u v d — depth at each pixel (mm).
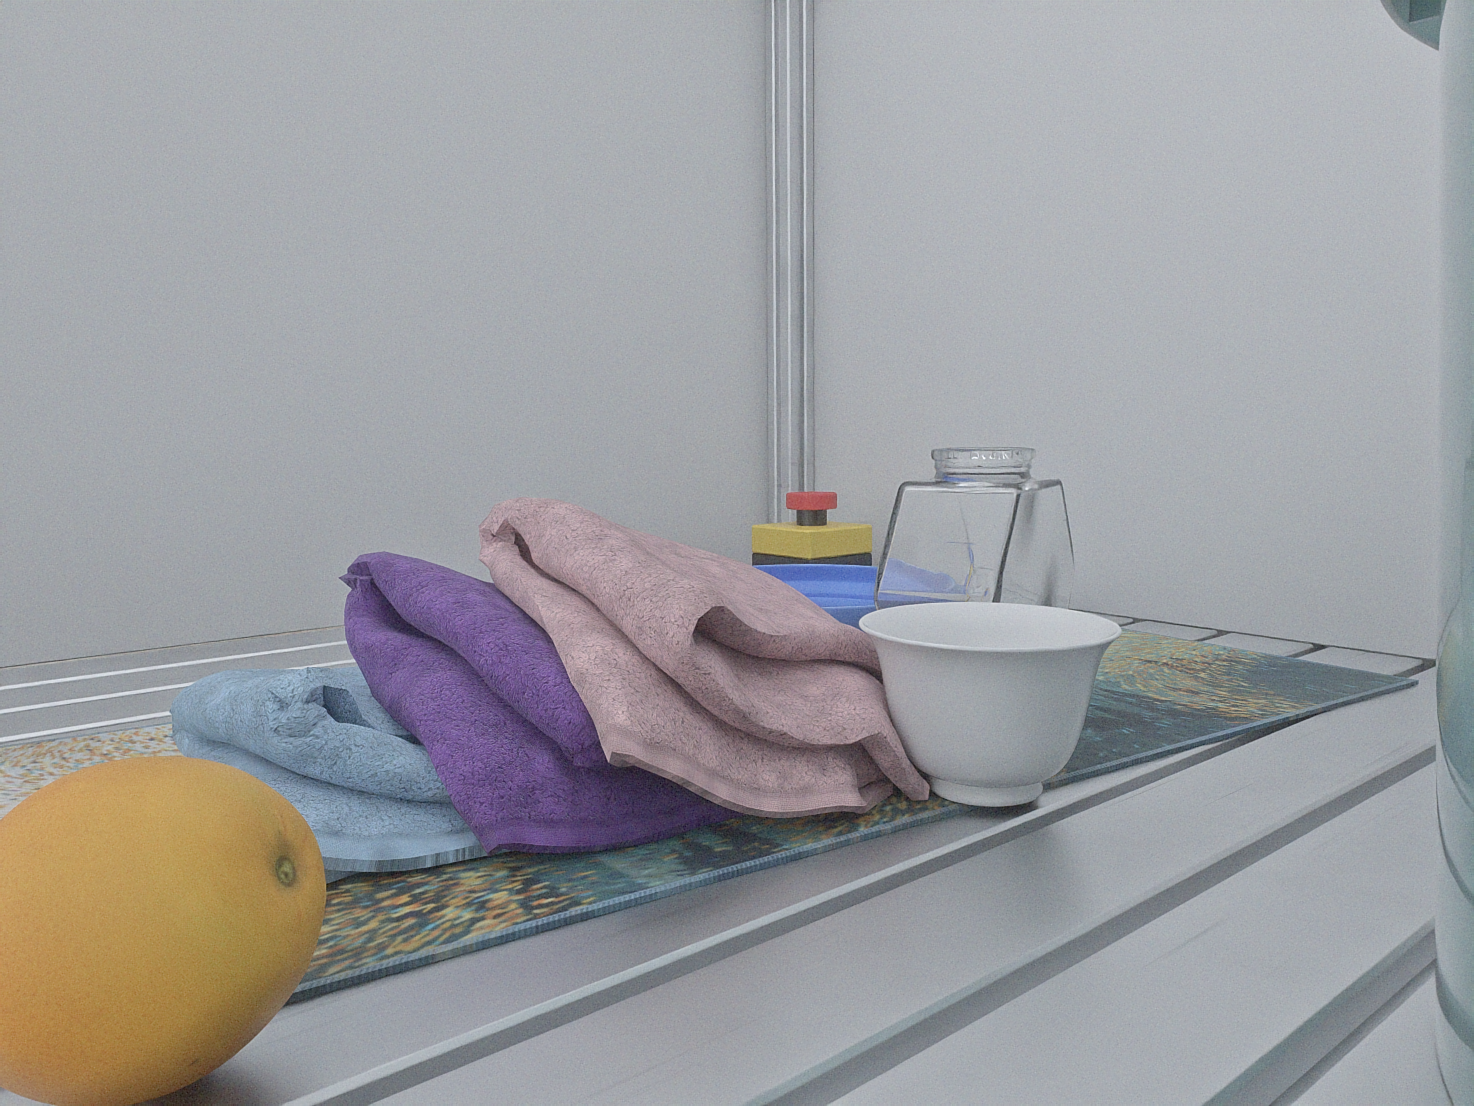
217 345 657
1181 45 660
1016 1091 210
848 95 875
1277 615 645
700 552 427
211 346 654
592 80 804
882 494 885
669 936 275
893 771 356
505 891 298
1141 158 686
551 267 796
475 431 769
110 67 608
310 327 690
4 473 594
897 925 280
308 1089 213
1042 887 302
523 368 789
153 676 577
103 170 611
